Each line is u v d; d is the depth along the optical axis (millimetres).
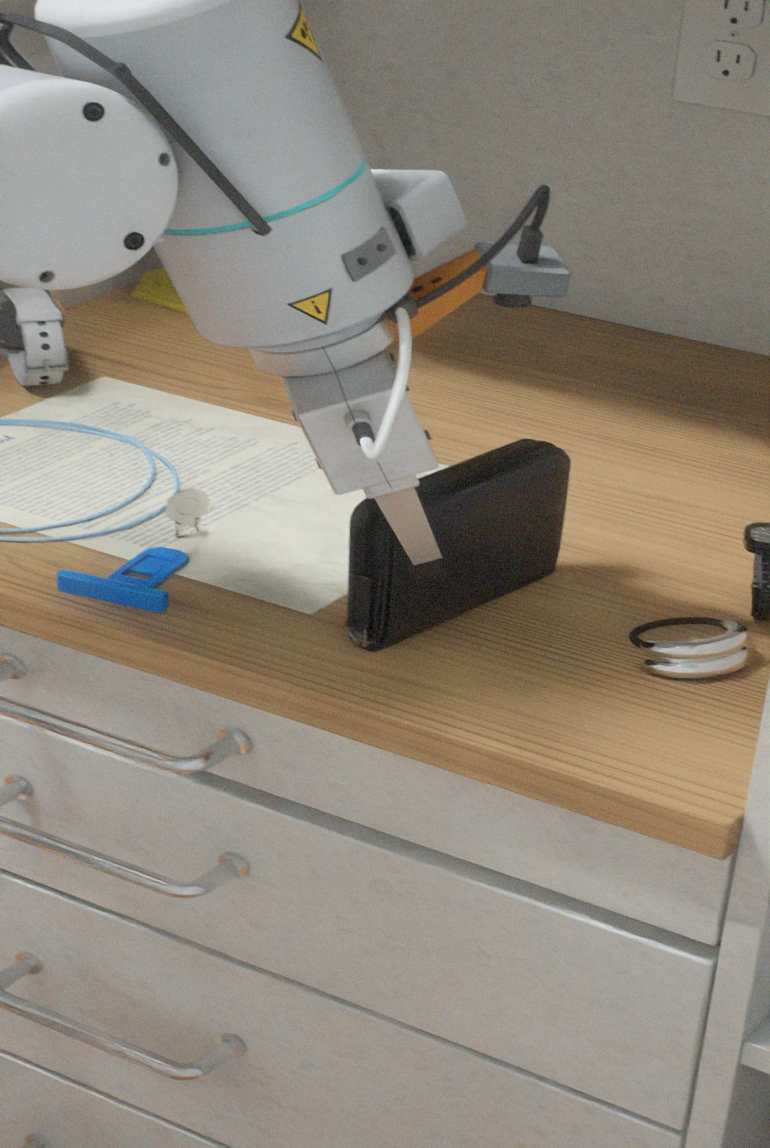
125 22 917
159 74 931
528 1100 1217
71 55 942
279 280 995
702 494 1352
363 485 1044
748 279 1538
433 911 1180
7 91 898
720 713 1122
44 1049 1428
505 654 1168
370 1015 1251
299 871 1219
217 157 955
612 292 1598
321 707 1130
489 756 1088
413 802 1147
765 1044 1116
